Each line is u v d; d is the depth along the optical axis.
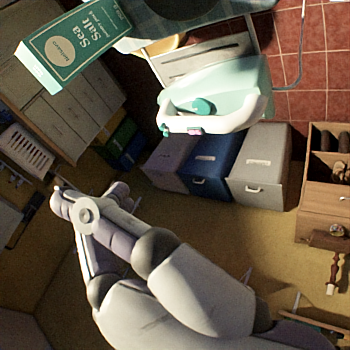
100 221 0.090
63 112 1.397
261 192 1.246
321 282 0.973
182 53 0.384
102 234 0.089
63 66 0.267
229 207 1.589
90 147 2.248
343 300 0.853
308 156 1.072
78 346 1.347
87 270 0.088
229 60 0.343
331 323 0.816
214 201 1.688
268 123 1.455
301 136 1.410
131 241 0.085
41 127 1.282
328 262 1.017
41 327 1.608
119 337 0.068
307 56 0.929
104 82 1.603
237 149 1.576
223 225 1.519
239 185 1.298
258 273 1.190
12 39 1.004
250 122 0.296
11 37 0.995
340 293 0.883
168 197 1.945
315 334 0.061
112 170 2.530
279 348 0.055
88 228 0.092
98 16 0.294
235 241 1.399
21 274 1.688
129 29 0.349
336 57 0.843
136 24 0.352
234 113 0.301
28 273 1.747
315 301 0.929
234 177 1.287
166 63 0.423
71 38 0.267
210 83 0.344
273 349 0.055
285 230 1.273
